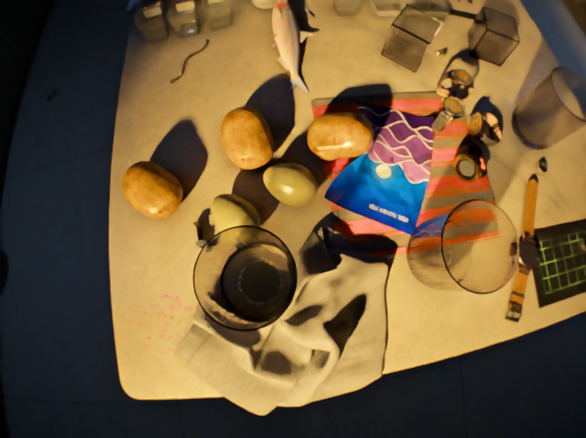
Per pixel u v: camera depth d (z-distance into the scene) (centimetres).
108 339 111.5
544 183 45.4
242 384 38.1
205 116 47.8
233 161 42.1
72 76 141.5
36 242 120.4
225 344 38.6
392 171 45.3
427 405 105.9
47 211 123.7
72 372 107.8
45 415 102.7
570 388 104.5
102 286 116.3
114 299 41.5
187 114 48.0
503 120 48.0
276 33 48.7
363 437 103.6
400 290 41.8
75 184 126.5
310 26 52.3
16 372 106.5
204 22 53.0
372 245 42.9
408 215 43.8
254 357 36.1
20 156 130.8
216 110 48.1
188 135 47.1
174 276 42.3
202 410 106.0
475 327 40.4
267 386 37.9
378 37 51.8
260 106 48.1
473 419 103.8
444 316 40.9
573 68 144.5
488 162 46.1
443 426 103.7
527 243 41.7
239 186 45.1
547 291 41.1
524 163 46.2
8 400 103.2
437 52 50.5
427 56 50.9
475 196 44.5
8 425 100.3
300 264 38.4
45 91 140.0
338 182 43.8
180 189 41.4
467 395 106.2
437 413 105.0
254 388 37.9
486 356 109.6
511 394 105.5
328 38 51.6
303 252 39.7
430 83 49.4
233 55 50.7
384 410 105.9
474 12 54.5
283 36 48.3
